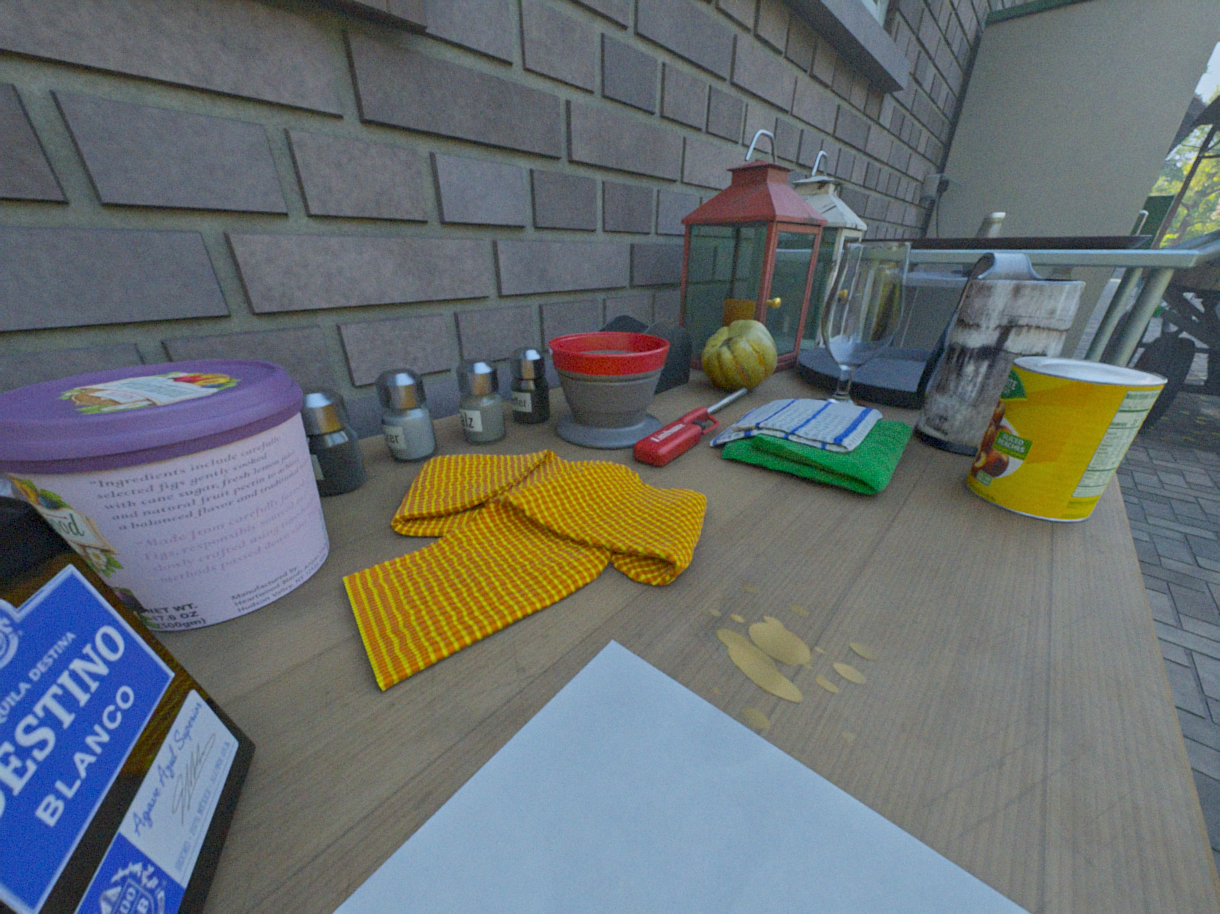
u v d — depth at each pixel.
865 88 1.131
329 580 0.253
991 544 0.289
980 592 0.248
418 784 0.157
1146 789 0.157
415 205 0.445
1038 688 0.193
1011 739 0.173
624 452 0.417
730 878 0.133
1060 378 0.286
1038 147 1.672
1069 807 0.152
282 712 0.181
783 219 0.561
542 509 0.287
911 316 2.108
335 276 0.412
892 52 1.071
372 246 0.427
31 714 0.091
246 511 0.212
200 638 0.215
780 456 0.380
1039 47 1.595
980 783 0.158
